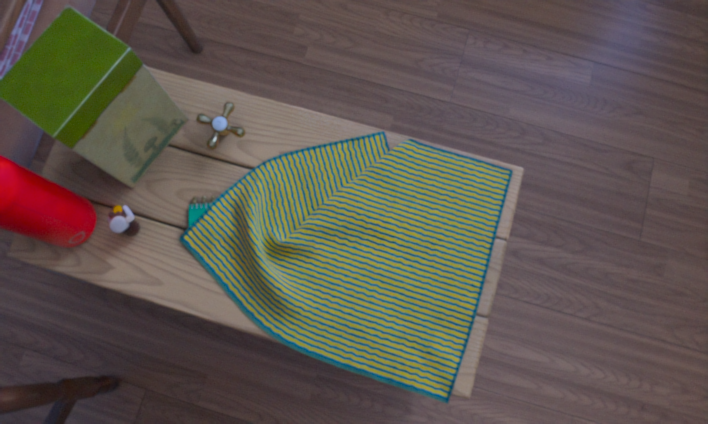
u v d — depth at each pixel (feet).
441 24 4.394
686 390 3.713
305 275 2.460
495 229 2.497
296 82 4.291
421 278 2.450
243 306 2.432
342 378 3.768
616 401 3.705
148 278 2.471
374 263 2.468
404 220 2.499
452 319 2.407
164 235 2.516
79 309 3.900
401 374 2.355
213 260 2.480
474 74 4.288
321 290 2.444
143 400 3.749
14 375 3.796
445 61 4.317
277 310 2.411
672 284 3.885
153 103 2.316
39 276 3.960
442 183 2.551
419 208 2.522
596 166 4.099
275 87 4.284
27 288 3.940
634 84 4.252
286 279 2.441
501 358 3.784
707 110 4.194
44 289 3.937
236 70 4.323
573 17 4.396
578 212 4.019
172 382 3.775
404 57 4.330
